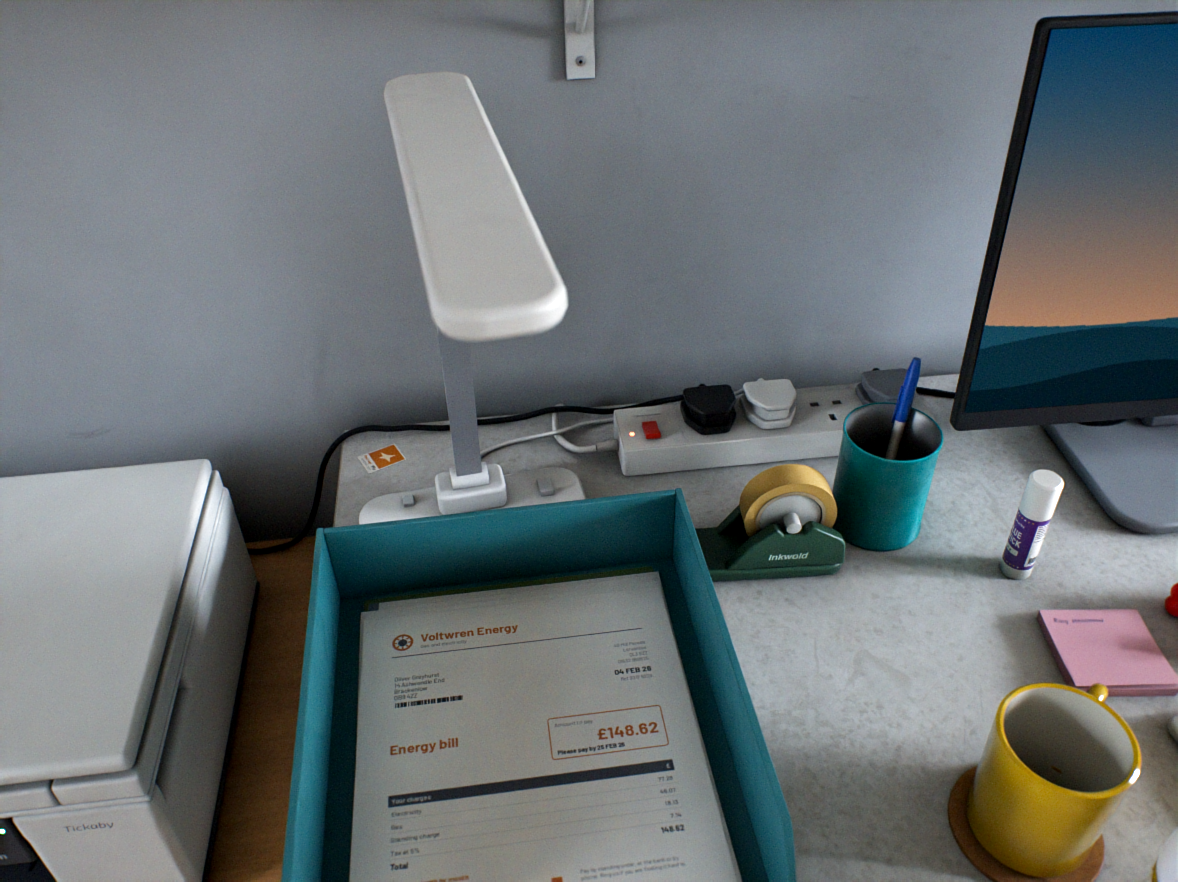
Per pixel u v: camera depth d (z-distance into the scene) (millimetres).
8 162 810
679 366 1026
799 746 694
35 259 865
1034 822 579
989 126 905
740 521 833
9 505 829
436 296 371
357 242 894
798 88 859
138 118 802
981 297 753
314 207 869
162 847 697
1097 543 845
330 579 678
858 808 656
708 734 617
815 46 838
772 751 691
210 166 834
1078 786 635
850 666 748
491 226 417
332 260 902
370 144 841
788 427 924
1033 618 781
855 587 811
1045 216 716
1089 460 910
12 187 823
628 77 834
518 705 631
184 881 728
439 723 621
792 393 923
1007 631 772
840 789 667
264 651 941
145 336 925
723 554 823
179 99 798
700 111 860
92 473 860
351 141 837
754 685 735
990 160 926
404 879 542
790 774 677
